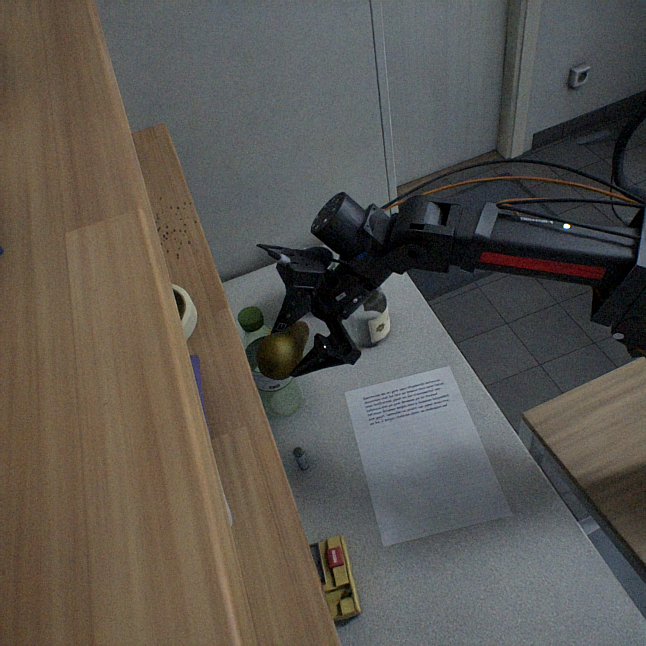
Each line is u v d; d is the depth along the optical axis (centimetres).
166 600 14.1
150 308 20.5
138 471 16.4
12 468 17.2
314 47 94.0
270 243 118.0
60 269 22.7
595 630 70.2
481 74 244.2
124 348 19.5
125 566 14.8
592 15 234.4
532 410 95.2
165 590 14.3
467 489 82.8
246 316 80.4
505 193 254.2
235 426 52.2
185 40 87.0
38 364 19.7
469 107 253.3
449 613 73.5
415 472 85.6
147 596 14.2
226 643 13.3
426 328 102.1
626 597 71.8
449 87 243.1
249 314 80.5
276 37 91.0
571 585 73.4
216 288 64.0
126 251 22.8
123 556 15.0
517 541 77.5
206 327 60.5
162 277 22.4
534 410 95.2
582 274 62.1
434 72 236.0
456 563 77.0
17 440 17.8
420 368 97.0
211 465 17.6
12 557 15.5
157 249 24.1
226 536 15.9
